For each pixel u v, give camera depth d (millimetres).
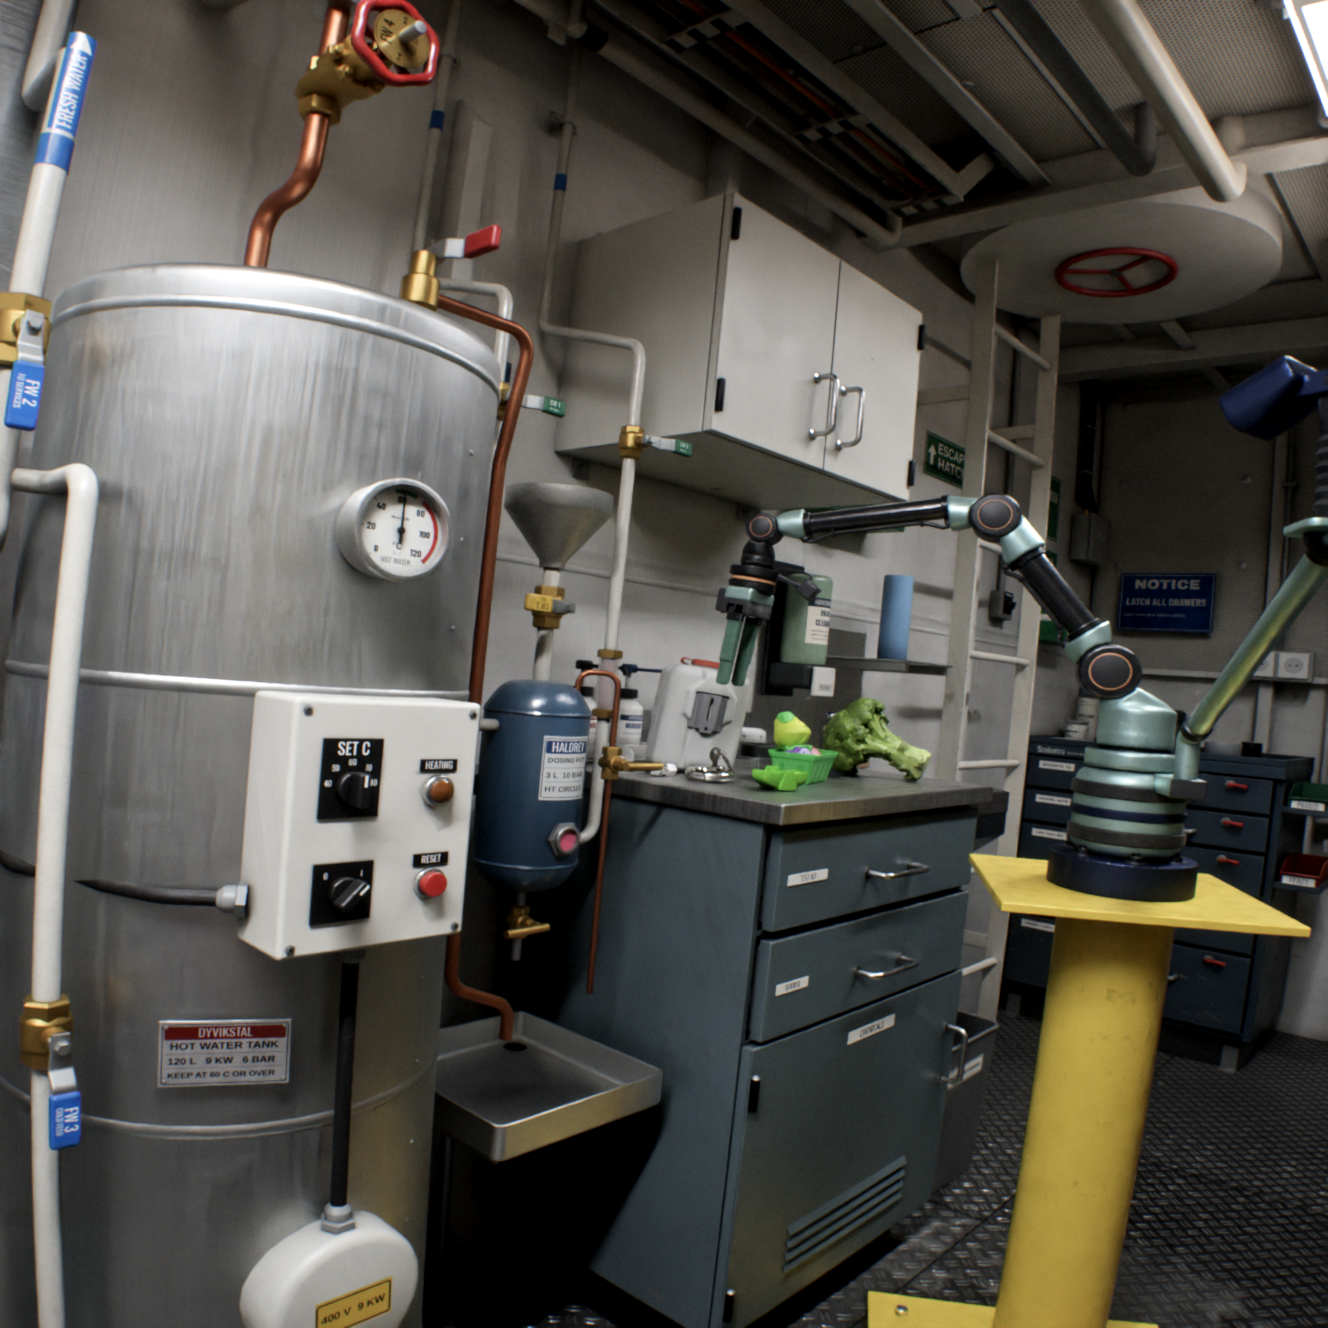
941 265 2447
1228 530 3049
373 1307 792
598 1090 1258
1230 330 2658
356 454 794
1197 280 2252
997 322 2698
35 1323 758
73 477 702
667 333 1415
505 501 1223
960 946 1620
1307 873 2606
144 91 1058
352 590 800
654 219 1451
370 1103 838
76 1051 744
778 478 1637
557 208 1470
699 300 1379
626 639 1712
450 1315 1339
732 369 1373
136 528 744
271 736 737
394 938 789
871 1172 1463
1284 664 2844
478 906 1513
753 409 1413
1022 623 2565
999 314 2705
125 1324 738
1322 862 2583
